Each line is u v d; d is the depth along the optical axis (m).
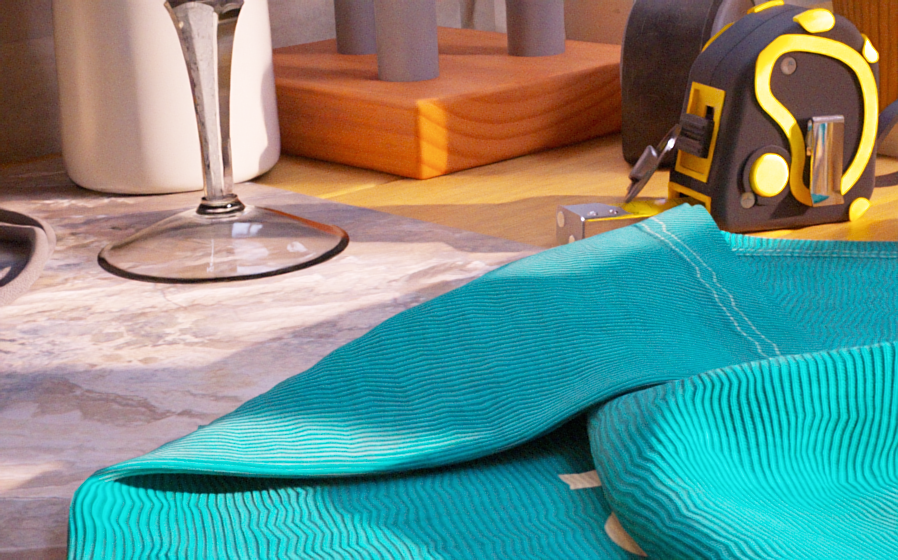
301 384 0.419
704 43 0.670
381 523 0.368
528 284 0.459
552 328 0.436
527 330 0.435
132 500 0.378
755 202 0.581
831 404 0.366
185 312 0.530
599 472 0.368
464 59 0.766
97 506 0.372
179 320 0.522
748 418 0.363
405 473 0.393
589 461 0.395
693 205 0.598
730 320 0.459
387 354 0.427
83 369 0.483
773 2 0.601
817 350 0.449
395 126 0.688
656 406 0.366
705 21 0.670
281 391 0.418
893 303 0.495
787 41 0.571
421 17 0.715
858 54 0.580
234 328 0.512
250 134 0.686
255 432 0.398
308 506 0.378
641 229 0.528
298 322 0.515
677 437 0.358
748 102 0.572
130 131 0.669
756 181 0.577
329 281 0.554
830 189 0.584
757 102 0.573
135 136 0.670
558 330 0.435
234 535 0.366
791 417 0.364
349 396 0.412
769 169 0.578
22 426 0.443
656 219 0.539
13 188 0.704
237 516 0.375
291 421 0.404
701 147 0.581
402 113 0.683
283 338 0.501
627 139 0.687
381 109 0.692
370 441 0.397
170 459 0.380
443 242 0.592
